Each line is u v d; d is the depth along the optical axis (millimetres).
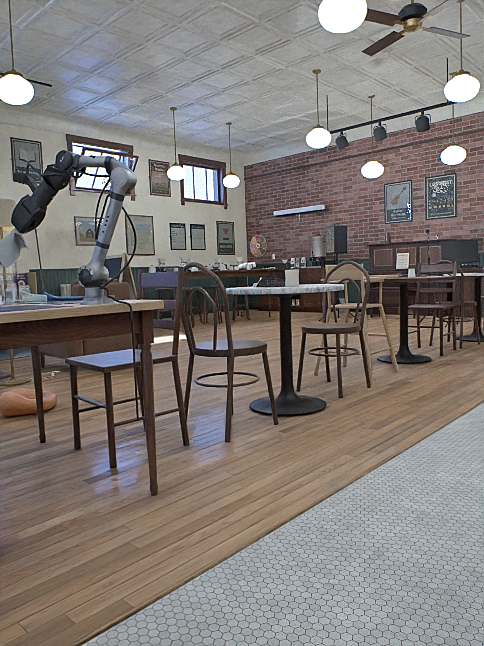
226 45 6119
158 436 2695
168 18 5394
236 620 1229
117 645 1156
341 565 1445
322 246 10290
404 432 2605
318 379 3967
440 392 3403
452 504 1788
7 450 2549
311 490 1957
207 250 11213
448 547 1513
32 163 8296
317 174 10572
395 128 9300
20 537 1670
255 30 5760
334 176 10302
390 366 4379
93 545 1605
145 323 1884
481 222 8453
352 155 9949
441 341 4757
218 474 2151
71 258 8888
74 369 2484
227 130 9779
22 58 6226
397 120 9208
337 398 3354
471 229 8578
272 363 4749
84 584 1397
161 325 2555
